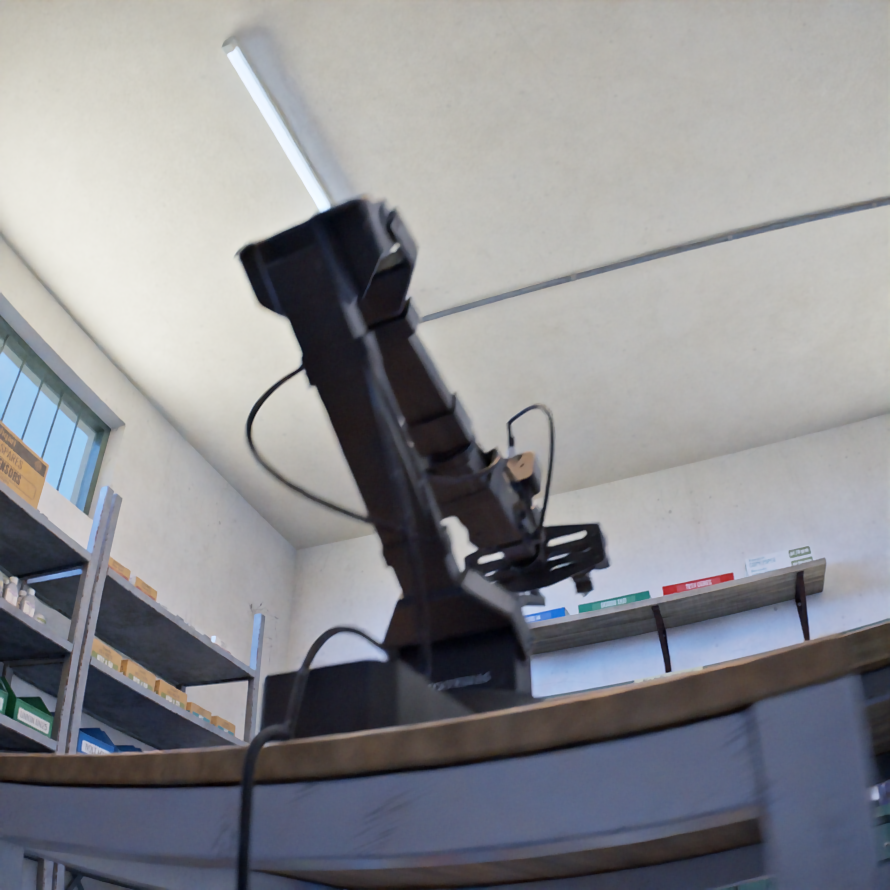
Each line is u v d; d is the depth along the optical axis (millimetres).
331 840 274
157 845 302
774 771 220
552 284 2879
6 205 2496
